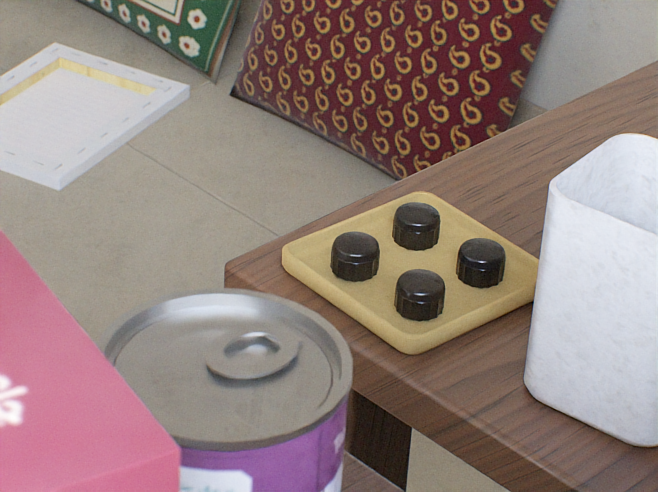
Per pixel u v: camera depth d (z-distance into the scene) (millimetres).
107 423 423
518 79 2375
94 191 2452
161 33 2725
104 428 422
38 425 421
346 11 2483
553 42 2468
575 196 854
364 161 2555
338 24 2490
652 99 1137
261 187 2484
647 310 815
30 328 452
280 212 2435
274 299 569
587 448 854
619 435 854
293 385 540
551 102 2507
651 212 884
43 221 2385
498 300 927
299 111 2551
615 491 830
